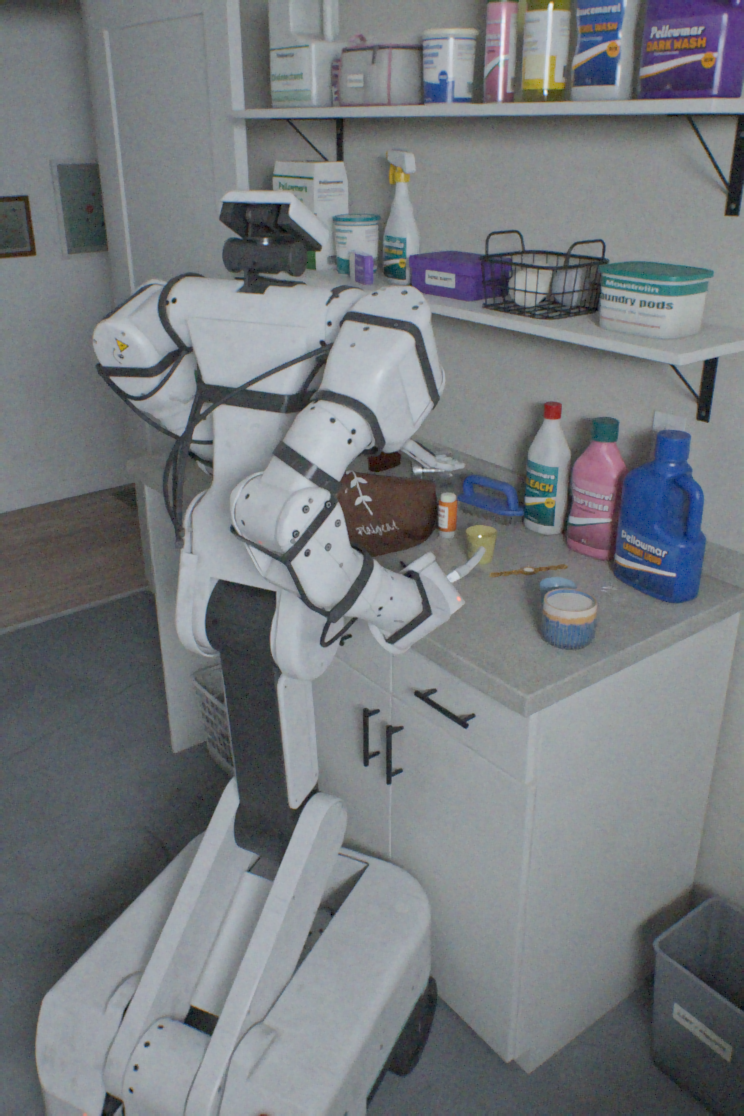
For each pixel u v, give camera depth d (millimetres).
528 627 1609
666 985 1758
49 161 4160
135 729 2909
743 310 1614
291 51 2106
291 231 1284
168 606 2615
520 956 1678
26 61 3978
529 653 1531
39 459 4569
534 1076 1846
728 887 1968
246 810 1636
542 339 1987
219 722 2617
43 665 3255
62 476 4668
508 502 1998
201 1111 1416
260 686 1484
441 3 1970
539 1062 1862
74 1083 1535
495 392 2137
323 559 1141
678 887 1986
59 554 4091
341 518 1143
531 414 2067
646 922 1946
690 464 1777
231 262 1324
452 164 2062
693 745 1816
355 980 1589
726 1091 1717
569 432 1994
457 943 1810
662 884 1933
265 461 1348
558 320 1704
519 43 1840
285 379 1299
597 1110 1781
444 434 2313
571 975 1819
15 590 3778
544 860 1618
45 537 4259
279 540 1107
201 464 1640
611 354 1856
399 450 1932
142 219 2994
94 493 4761
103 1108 1558
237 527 1182
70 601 3689
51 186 4199
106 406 4688
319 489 1120
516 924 1640
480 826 1651
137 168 2933
